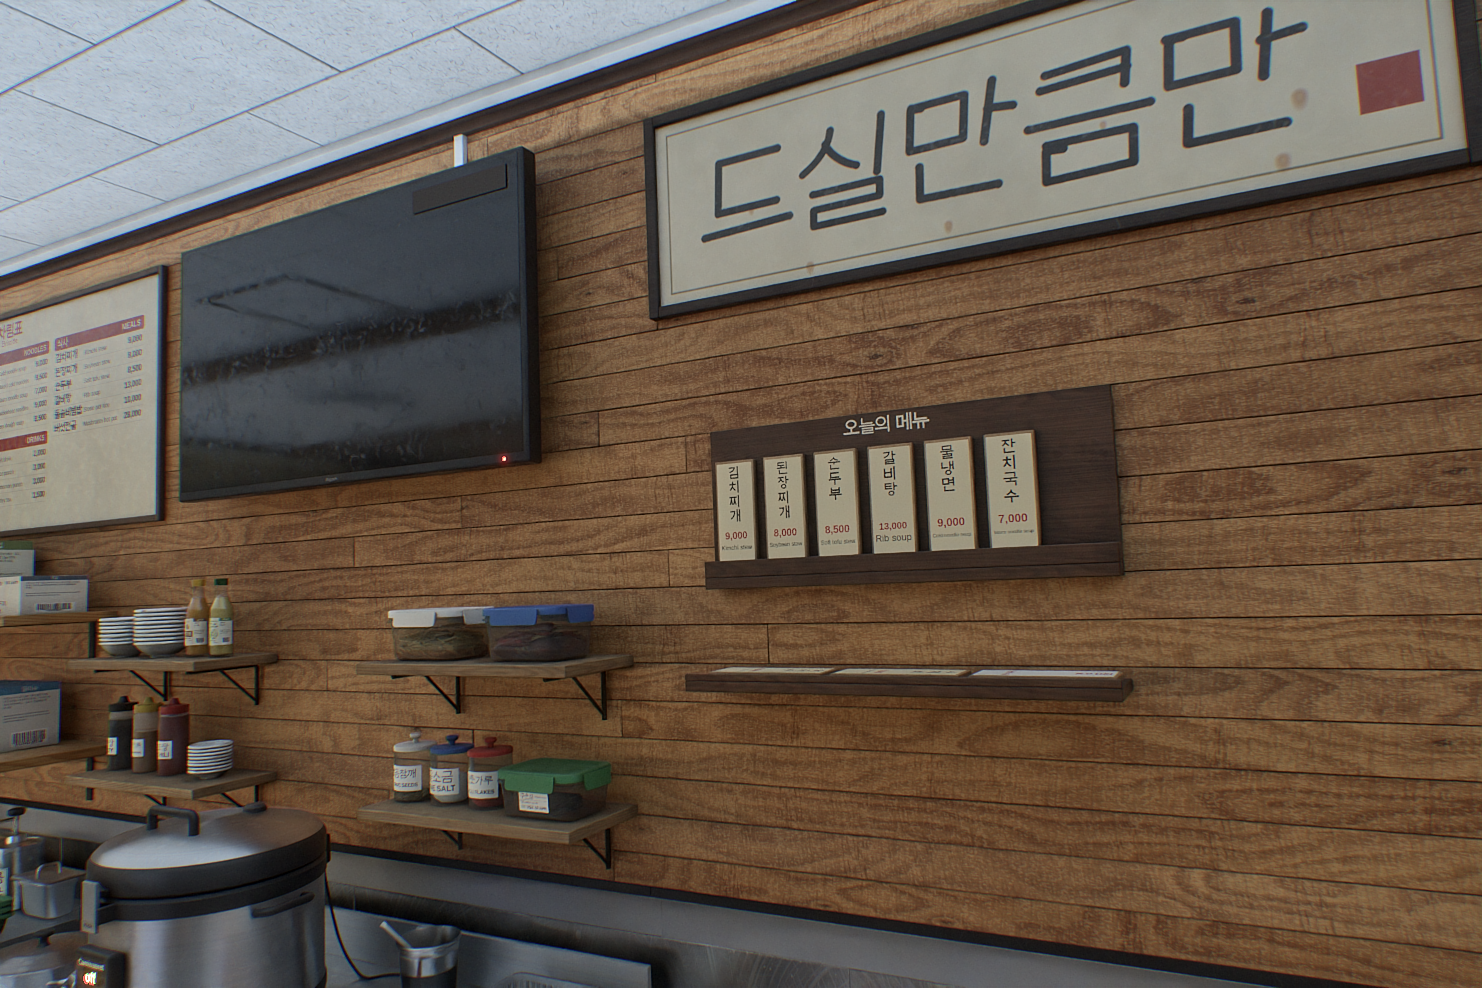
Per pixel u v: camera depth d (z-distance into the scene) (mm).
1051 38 1504
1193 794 1362
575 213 1946
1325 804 1287
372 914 2091
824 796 1624
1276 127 1349
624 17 1754
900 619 1578
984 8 1569
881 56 1627
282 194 2364
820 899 1616
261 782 2235
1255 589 1339
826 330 1670
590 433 1897
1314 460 1315
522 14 1733
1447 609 1236
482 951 1931
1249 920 1321
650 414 1835
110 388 2679
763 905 1666
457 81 1954
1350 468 1295
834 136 1671
